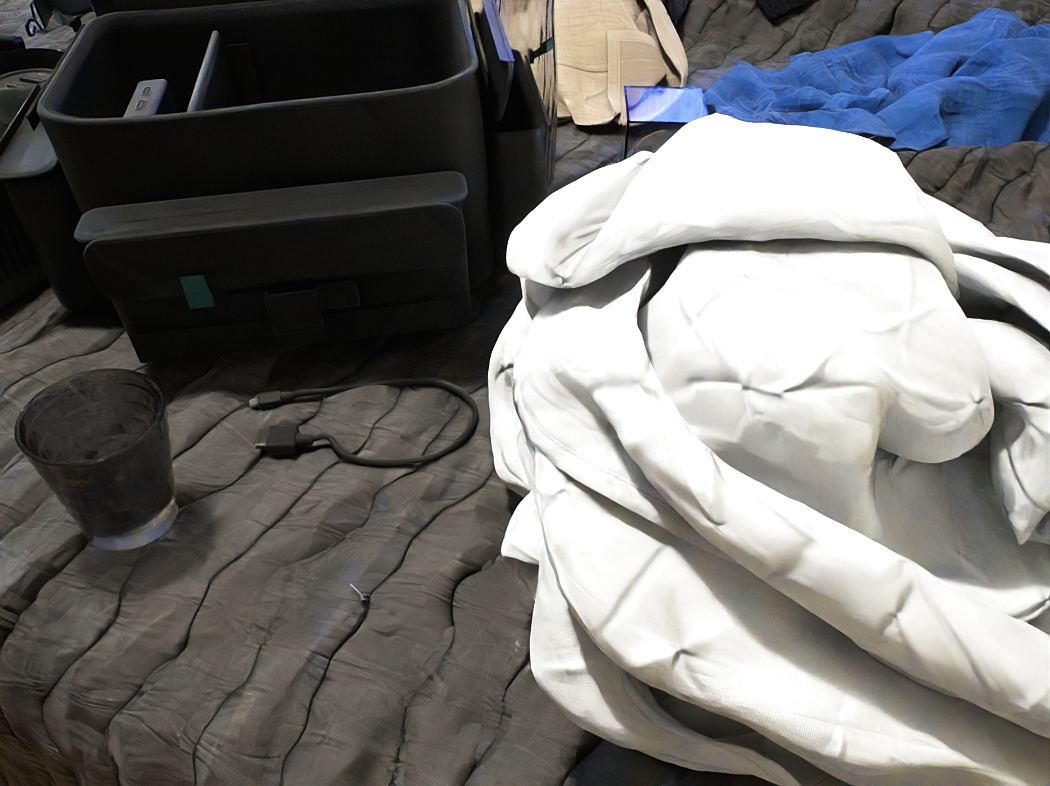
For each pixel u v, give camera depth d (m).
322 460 0.610
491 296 0.747
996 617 0.349
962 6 1.116
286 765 0.462
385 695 0.486
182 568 0.541
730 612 0.360
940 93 0.909
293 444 0.604
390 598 0.530
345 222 0.588
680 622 0.361
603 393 0.366
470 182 0.650
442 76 0.780
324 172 0.624
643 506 0.366
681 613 0.361
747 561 0.340
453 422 0.645
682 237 0.426
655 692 0.435
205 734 0.476
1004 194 0.880
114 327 0.707
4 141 0.649
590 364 0.375
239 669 0.496
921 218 0.388
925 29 1.118
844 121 0.900
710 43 1.155
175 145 0.597
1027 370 0.383
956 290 0.419
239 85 0.761
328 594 0.536
